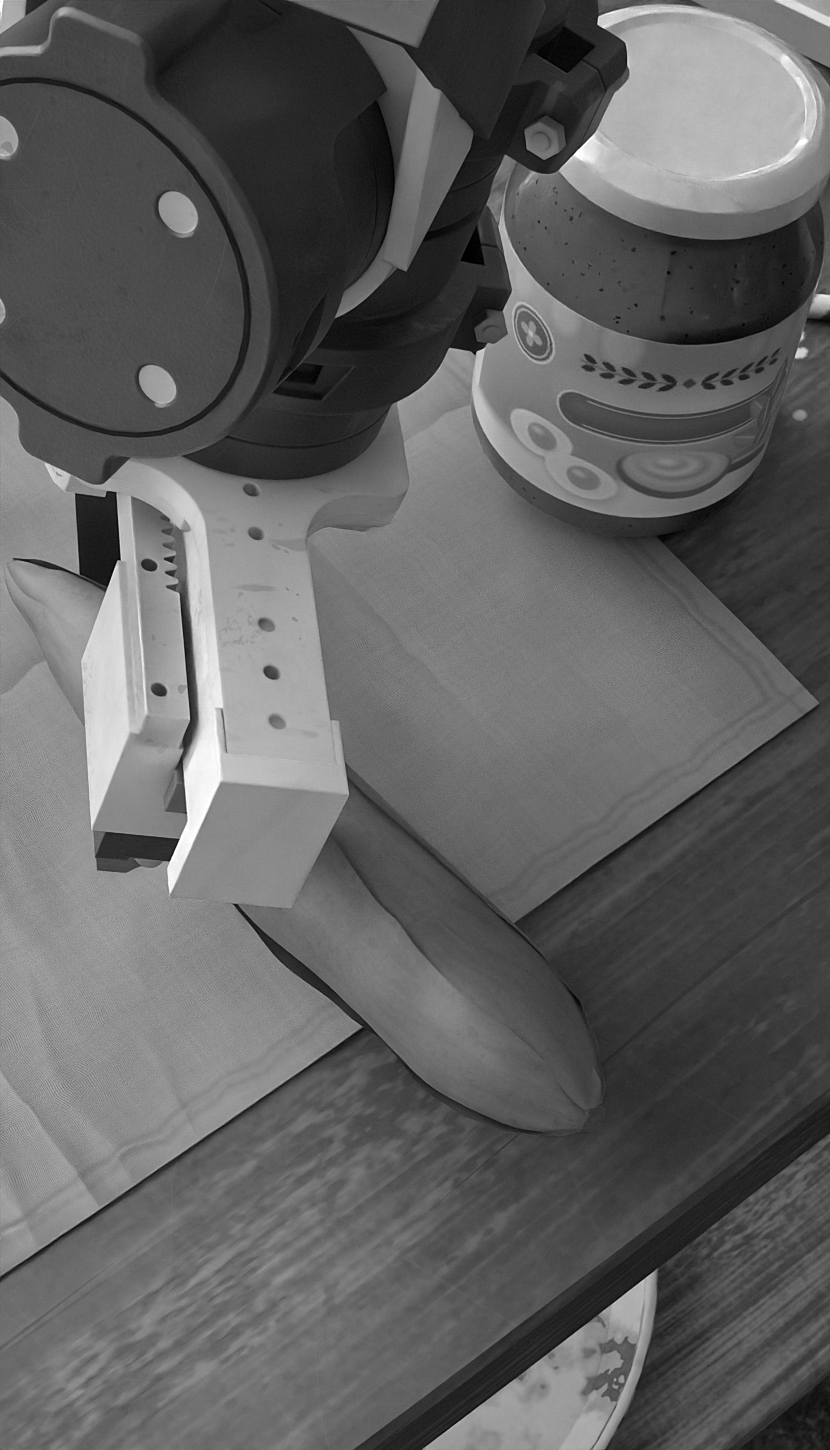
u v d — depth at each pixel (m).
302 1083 0.512
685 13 0.517
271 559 0.440
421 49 0.325
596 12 0.407
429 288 0.429
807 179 0.496
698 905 0.536
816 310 0.615
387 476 0.462
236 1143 0.505
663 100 0.503
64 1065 0.511
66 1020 0.516
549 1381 0.922
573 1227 0.498
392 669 0.562
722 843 0.544
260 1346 0.483
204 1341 0.483
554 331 0.523
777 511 0.589
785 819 0.547
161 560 0.447
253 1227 0.496
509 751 0.552
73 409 0.367
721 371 0.522
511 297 0.531
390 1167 0.503
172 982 0.521
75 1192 0.497
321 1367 0.482
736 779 0.552
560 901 0.535
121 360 0.357
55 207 0.347
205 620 0.432
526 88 0.390
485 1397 0.505
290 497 0.451
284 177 0.338
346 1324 0.486
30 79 0.335
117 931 0.527
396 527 0.581
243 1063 0.513
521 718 0.556
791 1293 0.947
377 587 0.573
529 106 0.393
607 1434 0.896
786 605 0.576
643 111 0.501
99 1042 0.514
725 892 0.538
